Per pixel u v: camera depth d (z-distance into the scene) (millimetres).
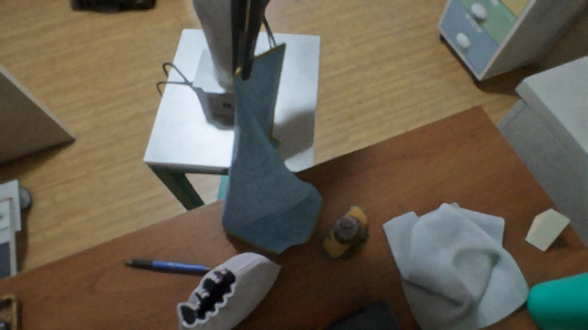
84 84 1790
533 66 1822
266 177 394
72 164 1582
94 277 531
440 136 640
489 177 603
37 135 1518
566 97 630
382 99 1736
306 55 819
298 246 551
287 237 548
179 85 781
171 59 1860
